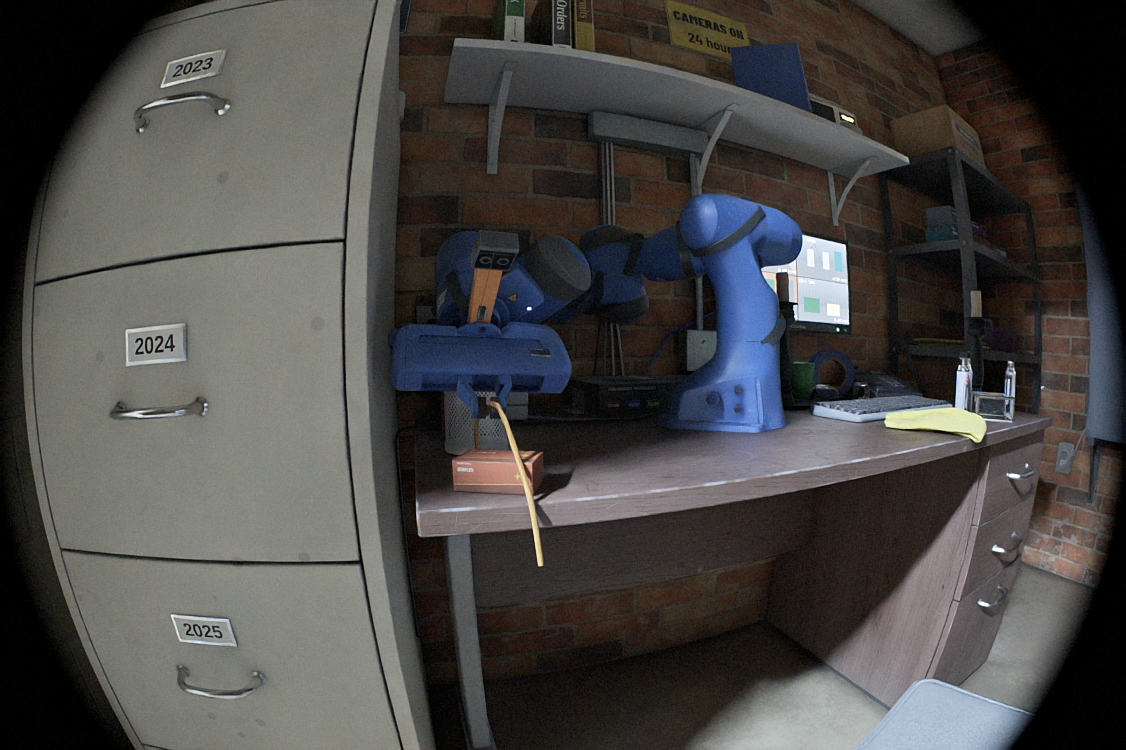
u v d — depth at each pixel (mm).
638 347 1200
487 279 534
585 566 1043
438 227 1039
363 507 461
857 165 1224
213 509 415
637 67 853
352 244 431
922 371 1547
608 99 1010
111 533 375
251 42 359
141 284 366
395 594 568
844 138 1054
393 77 540
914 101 1457
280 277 414
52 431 340
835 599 1106
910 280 1484
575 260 650
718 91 923
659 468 537
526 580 1009
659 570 1097
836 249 1252
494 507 416
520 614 1194
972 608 766
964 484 753
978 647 832
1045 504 1315
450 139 1018
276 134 391
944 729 344
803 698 1011
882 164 1169
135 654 387
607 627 1269
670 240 899
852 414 819
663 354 1221
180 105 347
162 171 355
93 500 365
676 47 1139
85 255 335
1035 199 1233
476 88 939
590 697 1121
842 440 656
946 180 1325
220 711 426
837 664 1062
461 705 1026
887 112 1403
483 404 511
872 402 925
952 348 1199
